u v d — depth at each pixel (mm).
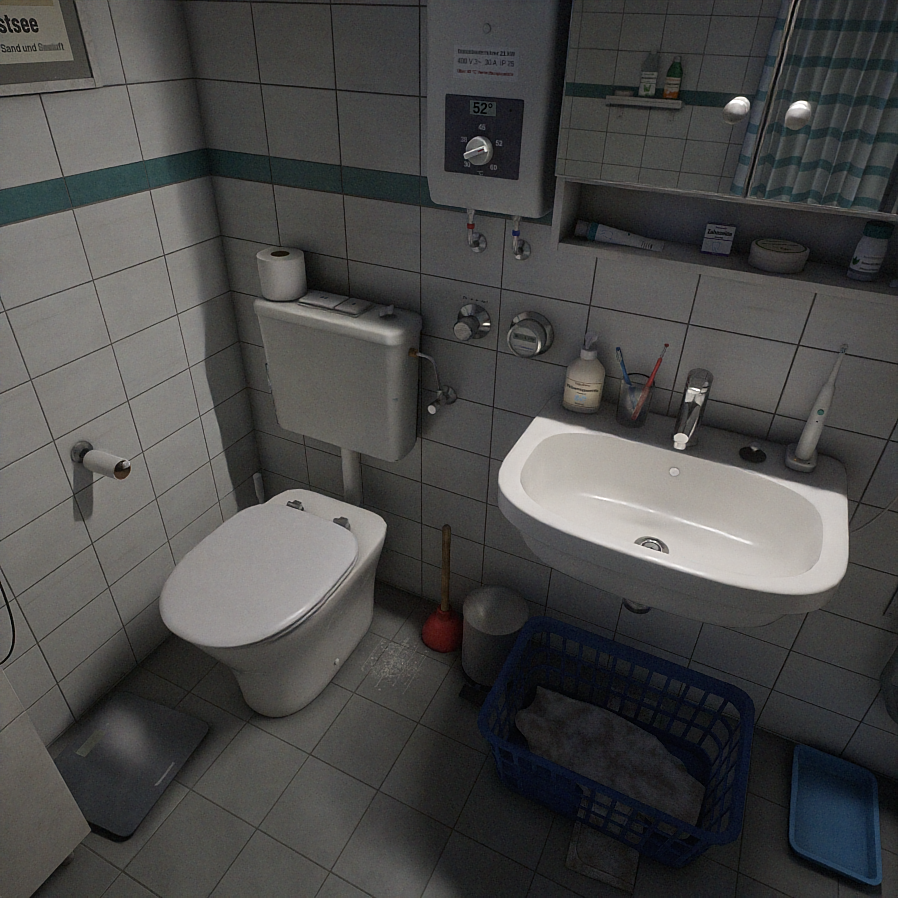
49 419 1414
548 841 1488
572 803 1468
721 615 1071
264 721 1720
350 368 1559
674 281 1266
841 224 1090
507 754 1655
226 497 2014
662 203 1196
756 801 1575
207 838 1476
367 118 1379
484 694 1769
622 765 1562
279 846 1466
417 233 1460
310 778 1596
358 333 1486
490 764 1636
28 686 1544
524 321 1413
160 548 1816
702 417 1285
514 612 1716
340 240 1559
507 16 1063
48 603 1534
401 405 1580
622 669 1851
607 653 1672
